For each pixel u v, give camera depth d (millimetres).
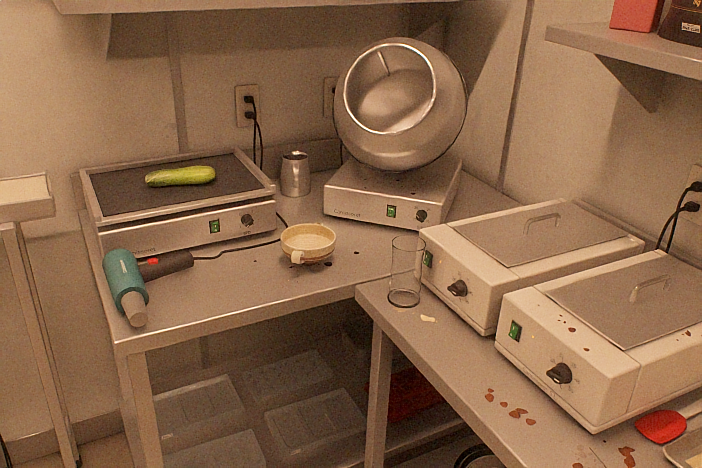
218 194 1457
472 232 1297
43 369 1510
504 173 1833
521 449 958
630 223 1465
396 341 1234
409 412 1879
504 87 1765
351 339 2077
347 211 1616
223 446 1775
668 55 996
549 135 1644
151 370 2022
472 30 1841
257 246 1498
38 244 1668
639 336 992
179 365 2066
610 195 1502
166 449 1758
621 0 1164
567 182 1619
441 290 1288
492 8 1746
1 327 1723
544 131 1658
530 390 1078
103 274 1368
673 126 1317
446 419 1899
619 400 958
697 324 1040
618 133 1446
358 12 1798
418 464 1740
